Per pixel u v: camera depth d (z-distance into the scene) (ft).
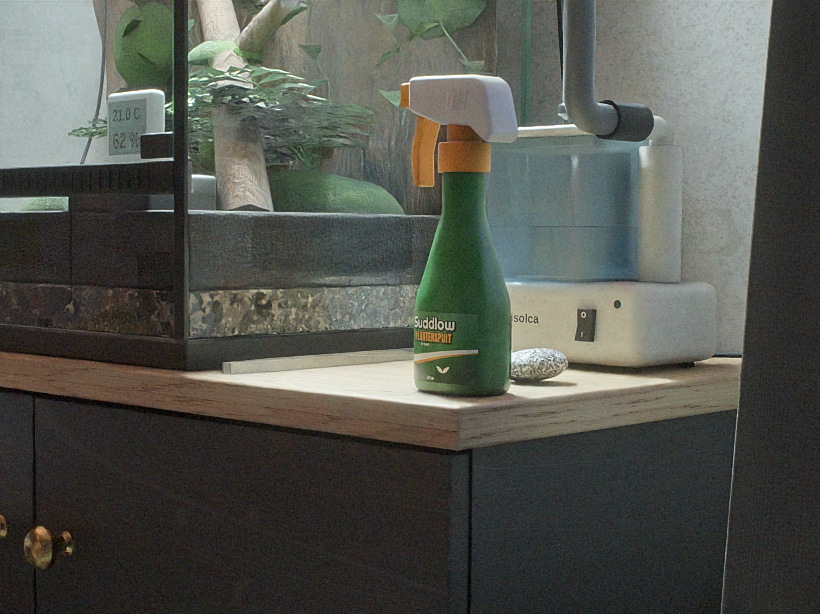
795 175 2.906
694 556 3.551
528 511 3.088
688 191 4.320
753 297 2.839
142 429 3.585
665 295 3.598
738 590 2.888
